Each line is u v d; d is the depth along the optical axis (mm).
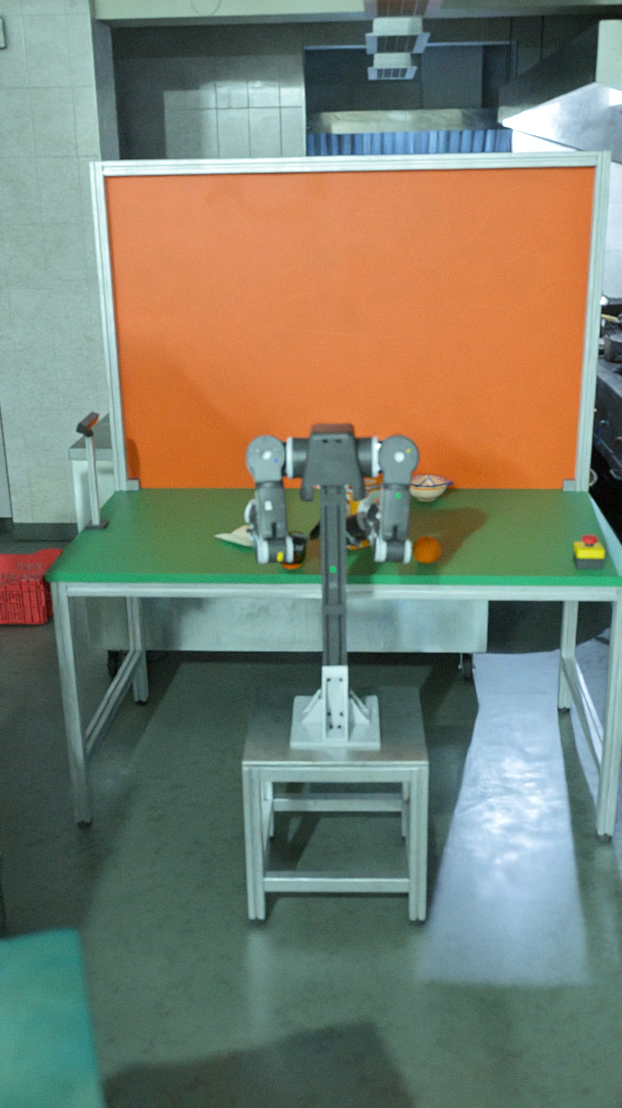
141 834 3138
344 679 2691
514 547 3025
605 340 5621
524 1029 2398
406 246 3358
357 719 2736
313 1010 2465
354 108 8996
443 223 3328
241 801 3294
